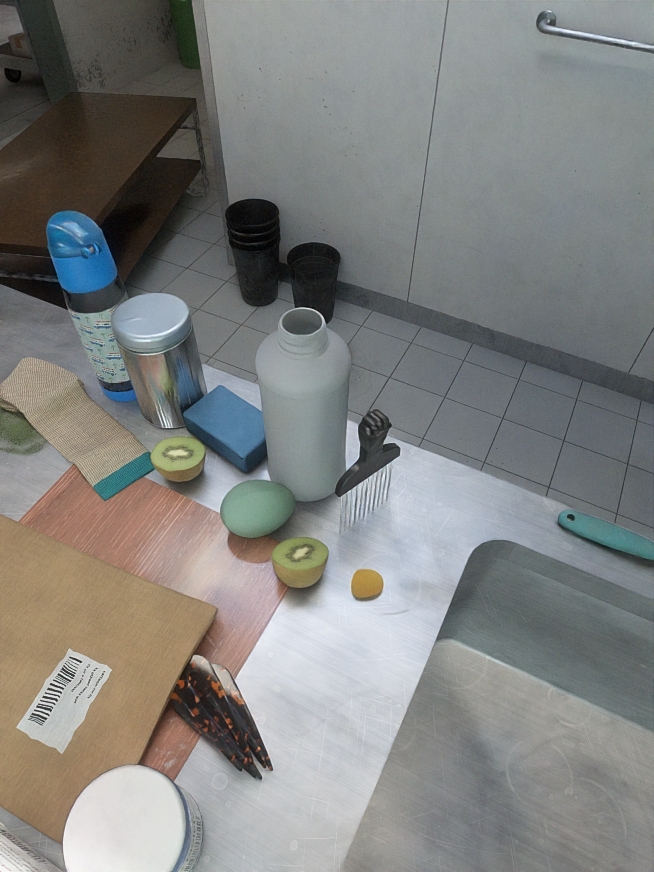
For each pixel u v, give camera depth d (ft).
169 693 1.570
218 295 7.461
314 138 5.967
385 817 2.295
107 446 2.166
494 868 2.181
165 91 11.938
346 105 5.553
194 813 1.335
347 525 2.004
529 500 2.072
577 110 4.655
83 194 6.286
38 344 2.592
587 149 4.829
